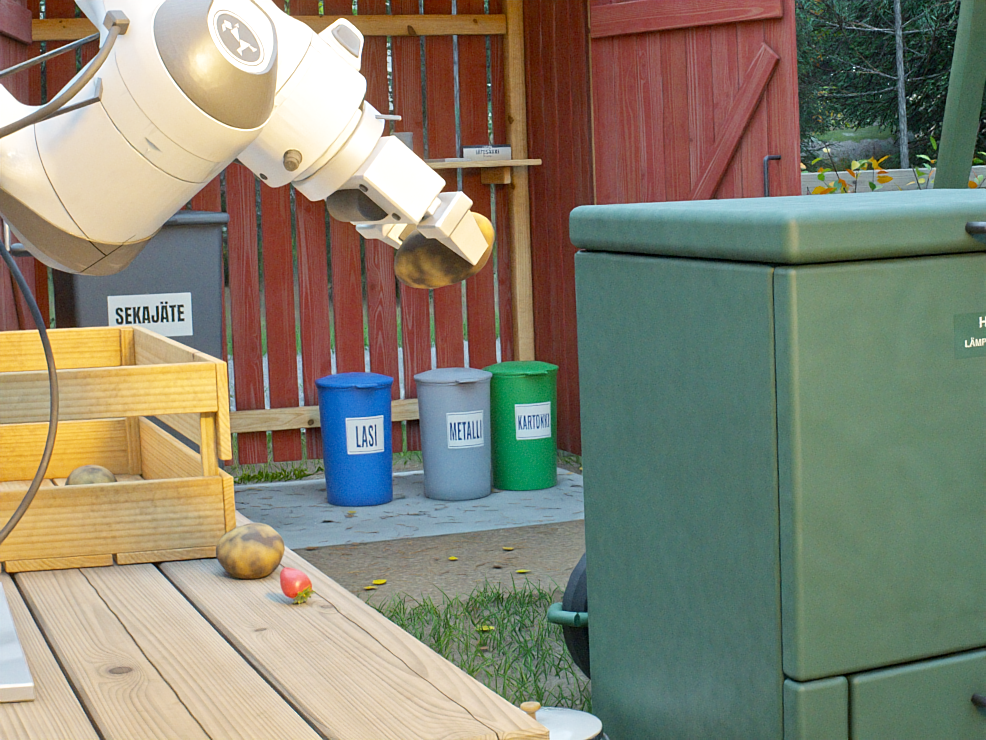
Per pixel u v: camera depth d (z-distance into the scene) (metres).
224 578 1.411
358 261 6.564
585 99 6.307
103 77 0.996
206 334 5.660
